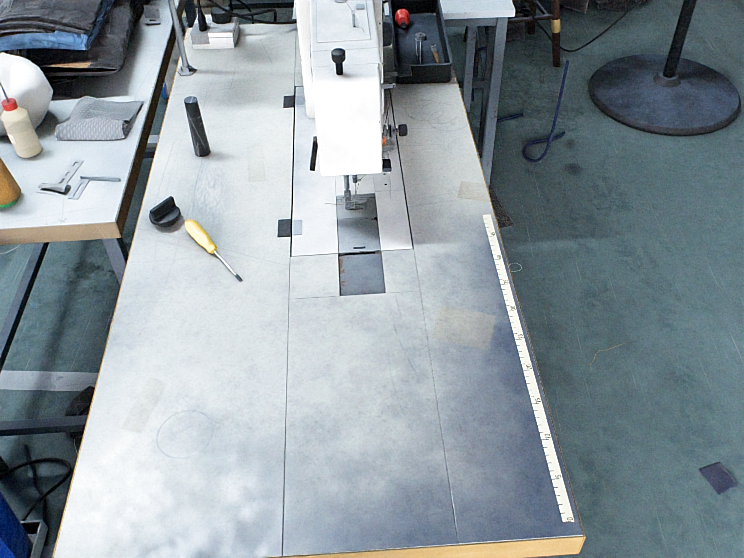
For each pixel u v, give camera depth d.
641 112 2.590
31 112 1.292
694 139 2.526
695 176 2.380
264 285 1.017
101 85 1.437
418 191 1.155
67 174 1.232
